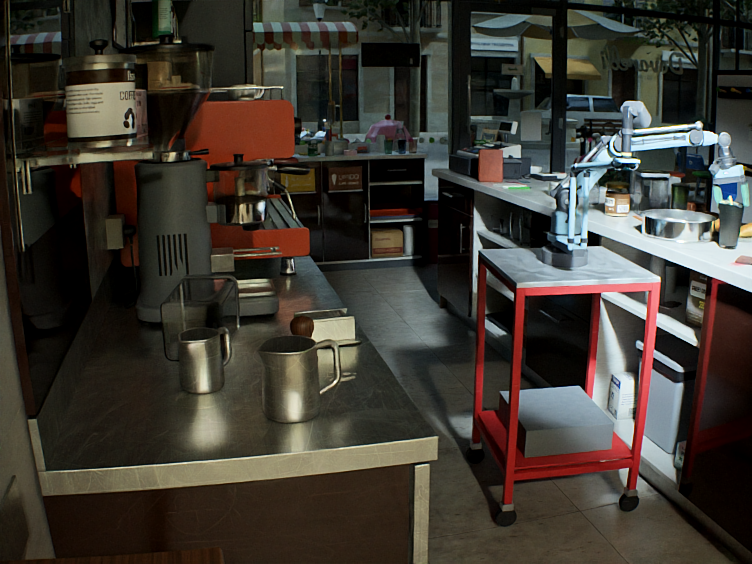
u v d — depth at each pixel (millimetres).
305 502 1041
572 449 2401
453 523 2400
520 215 4223
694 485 2225
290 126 1905
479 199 4140
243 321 1619
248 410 1157
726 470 2062
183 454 1006
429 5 25835
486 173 3949
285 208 2411
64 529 964
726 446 2063
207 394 1219
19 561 612
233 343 1475
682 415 2512
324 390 1174
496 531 2344
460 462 2824
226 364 1358
